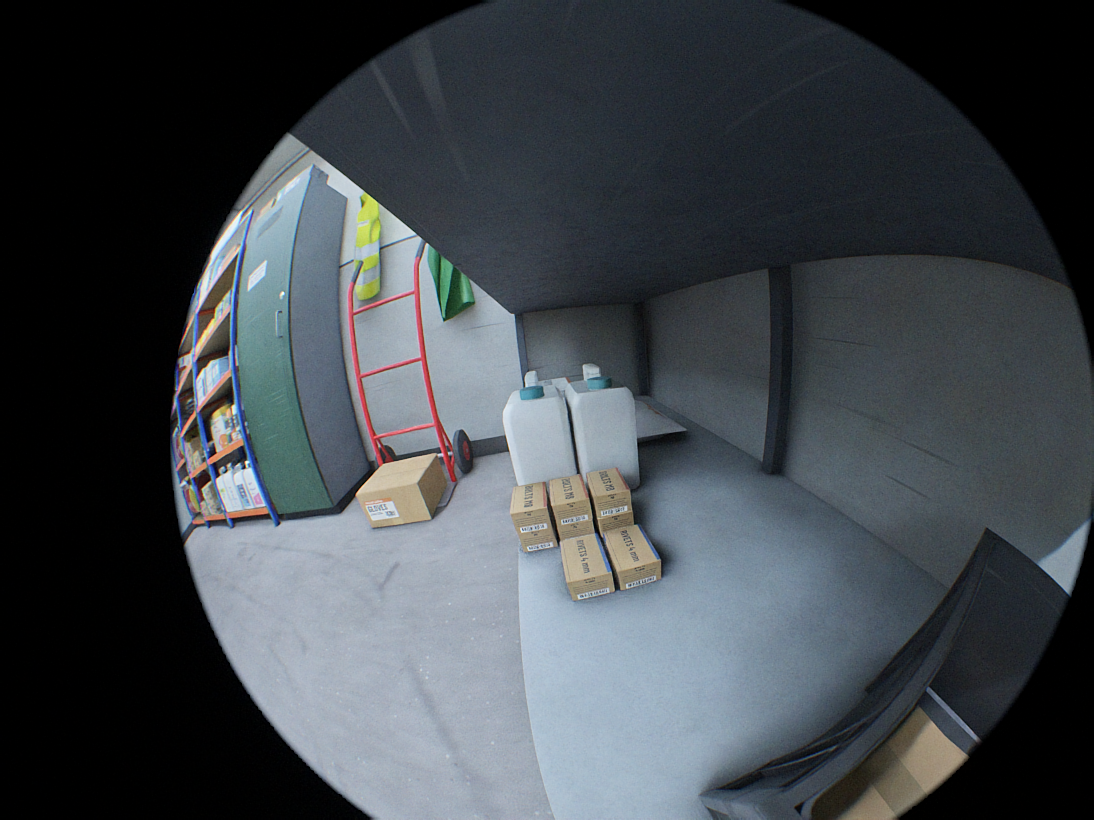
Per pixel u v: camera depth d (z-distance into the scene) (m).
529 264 0.439
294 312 0.527
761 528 0.502
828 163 0.112
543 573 0.434
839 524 0.468
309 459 0.721
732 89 0.062
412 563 0.683
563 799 0.104
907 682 0.054
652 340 1.494
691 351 1.125
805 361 0.597
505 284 0.562
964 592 0.077
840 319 0.470
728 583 0.391
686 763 0.149
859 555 0.380
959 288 0.195
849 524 0.461
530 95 0.063
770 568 0.405
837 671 0.209
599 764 0.152
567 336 1.434
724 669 0.258
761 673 0.241
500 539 0.832
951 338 0.243
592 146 0.129
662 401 1.520
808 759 0.067
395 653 0.378
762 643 0.282
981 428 0.213
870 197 0.136
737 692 0.225
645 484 0.697
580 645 0.307
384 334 1.083
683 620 0.338
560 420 0.566
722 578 0.402
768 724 0.175
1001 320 0.132
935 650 0.059
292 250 0.369
